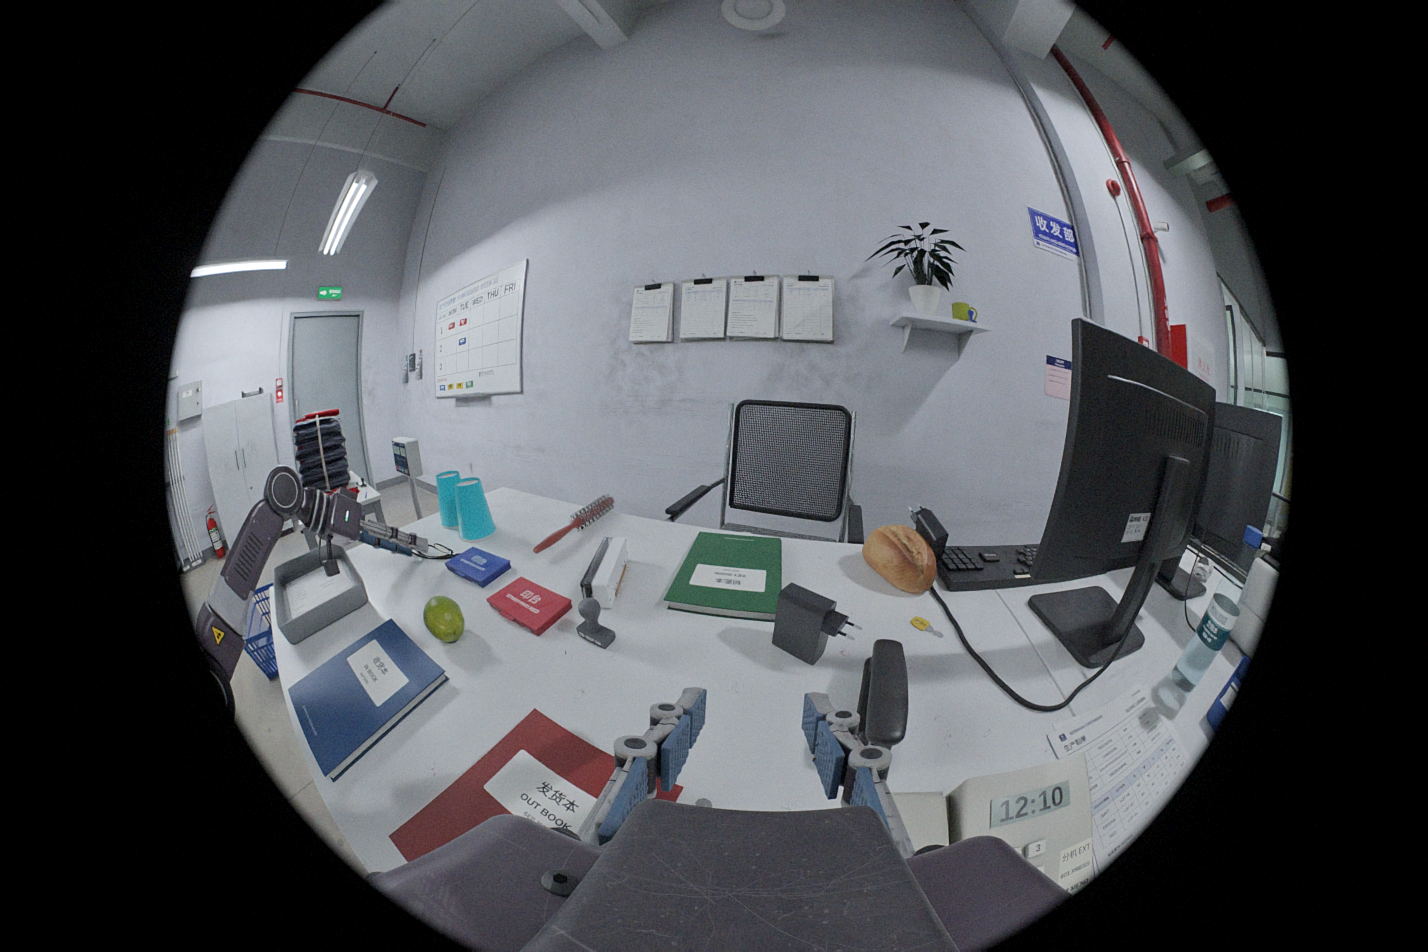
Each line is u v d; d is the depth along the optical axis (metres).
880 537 0.458
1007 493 1.181
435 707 0.156
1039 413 1.063
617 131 1.269
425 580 0.340
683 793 0.150
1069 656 0.191
